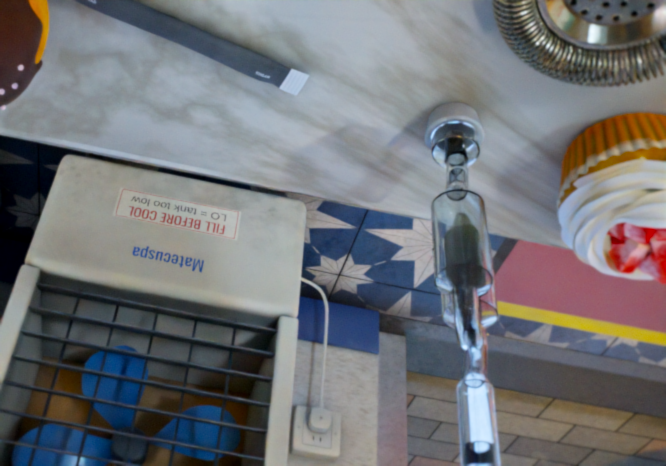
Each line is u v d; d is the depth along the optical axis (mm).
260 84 354
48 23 323
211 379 1420
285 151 381
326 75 346
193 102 365
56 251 1259
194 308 1270
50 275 1250
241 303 1258
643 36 305
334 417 1532
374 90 349
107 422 1367
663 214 309
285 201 1403
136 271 1260
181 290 1254
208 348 1349
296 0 321
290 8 324
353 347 1666
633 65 307
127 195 1354
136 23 330
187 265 1282
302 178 392
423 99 349
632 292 1591
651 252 333
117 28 341
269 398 1176
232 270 1291
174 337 1212
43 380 1396
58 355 1422
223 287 1267
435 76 340
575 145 351
